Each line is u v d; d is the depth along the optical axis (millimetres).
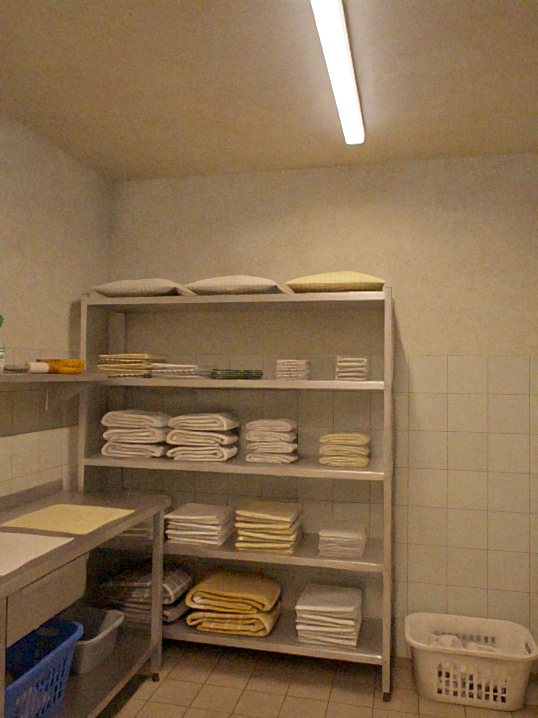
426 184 3125
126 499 2805
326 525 2987
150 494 3324
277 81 2304
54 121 2698
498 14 1861
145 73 2254
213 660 3027
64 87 2373
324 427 3209
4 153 2608
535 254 2990
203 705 2617
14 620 1767
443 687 2652
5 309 2620
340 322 3212
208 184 3412
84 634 2793
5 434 2613
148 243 3490
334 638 2779
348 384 2737
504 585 2975
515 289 3007
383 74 2241
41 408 2870
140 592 3026
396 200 3159
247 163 3212
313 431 3223
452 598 3032
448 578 3039
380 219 3176
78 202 3199
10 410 2645
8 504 2602
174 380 2939
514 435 2983
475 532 3014
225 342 3362
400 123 2678
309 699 2675
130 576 3132
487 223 3048
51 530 2245
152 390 3451
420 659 2675
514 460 2980
